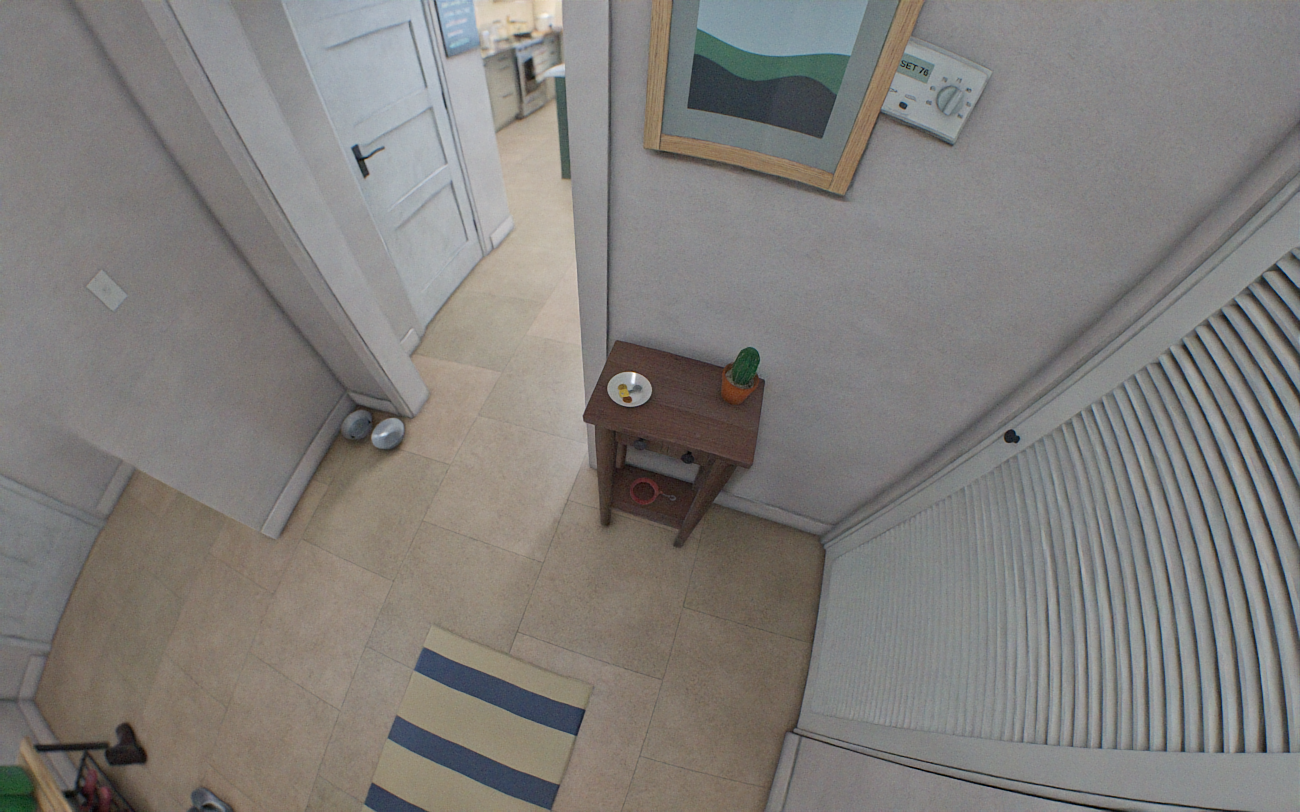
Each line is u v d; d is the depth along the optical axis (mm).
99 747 1095
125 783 1092
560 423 1860
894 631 983
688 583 1560
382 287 1677
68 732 1134
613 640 1475
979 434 782
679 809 1226
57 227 448
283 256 1017
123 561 1560
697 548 1617
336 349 1496
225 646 1417
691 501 1482
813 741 1136
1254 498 181
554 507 1691
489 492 1720
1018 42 205
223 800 1143
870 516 1291
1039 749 423
